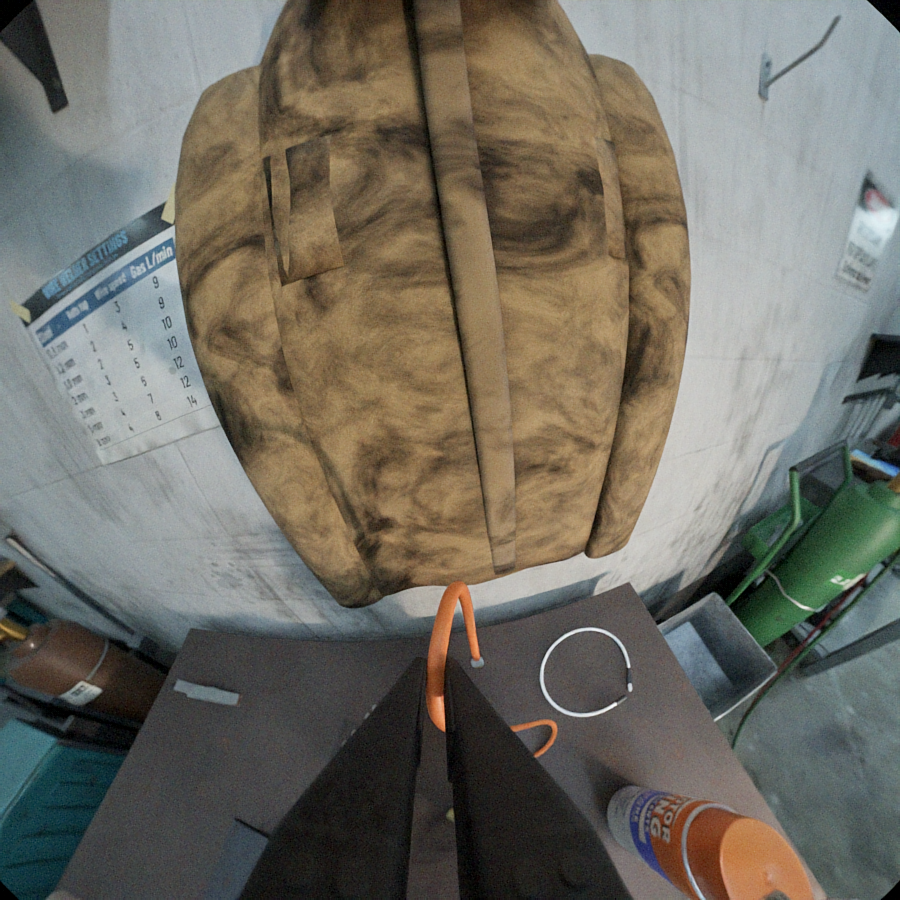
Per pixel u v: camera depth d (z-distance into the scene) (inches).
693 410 14.84
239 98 2.97
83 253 5.14
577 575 21.95
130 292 6.81
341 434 9.04
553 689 14.32
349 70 3.06
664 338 8.15
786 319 11.53
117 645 26.02
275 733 11.61
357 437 9.19
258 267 5.77
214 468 12.58
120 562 15.64
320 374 7.89
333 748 11.33
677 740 8.55
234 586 18.04
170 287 7.41
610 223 6.12
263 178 4.39
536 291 7.27
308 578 17.88
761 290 10.37
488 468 9.91
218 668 15.35
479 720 2.11
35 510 10.90
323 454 9.33
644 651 14.69
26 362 6.14
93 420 9.08
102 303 6.50
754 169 6.31
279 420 8.15
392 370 7.96
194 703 12.05
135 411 9.70
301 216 5.23
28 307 5.01
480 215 5.68
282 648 18.30
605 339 8.15
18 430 7.58
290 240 5.57
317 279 6.36
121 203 4.80
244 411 7.74
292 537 10.67
